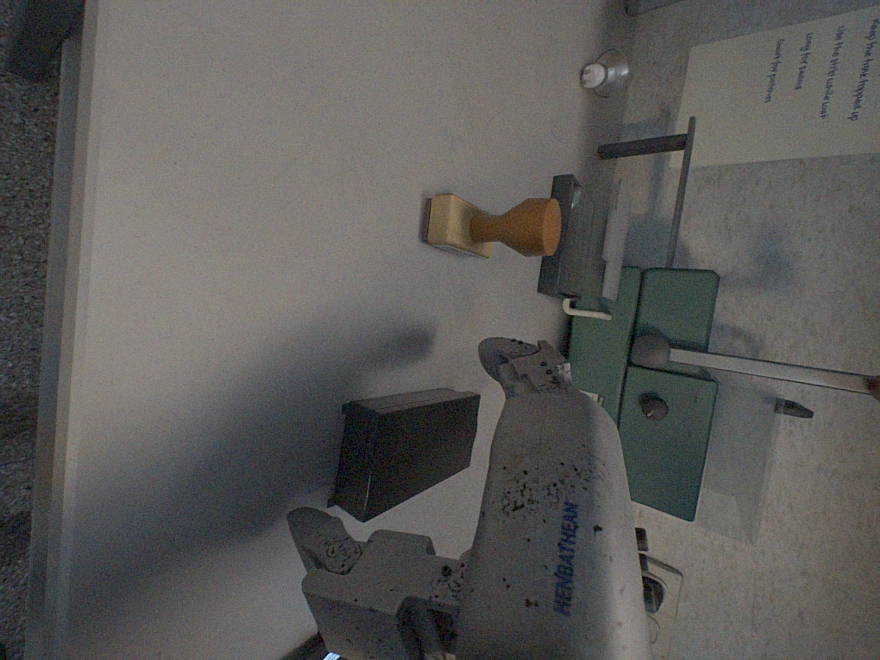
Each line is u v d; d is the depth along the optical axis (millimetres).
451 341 262
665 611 578
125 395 109
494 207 288
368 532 214
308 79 143
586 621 67
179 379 120
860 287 474
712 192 568
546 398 117
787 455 510
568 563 73
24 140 641
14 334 663
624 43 576
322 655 177
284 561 166
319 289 161
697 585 566
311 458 171
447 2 206
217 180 121
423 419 203
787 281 515
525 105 309
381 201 185
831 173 492
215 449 133
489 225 212
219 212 123
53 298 530
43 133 658
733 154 551
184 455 125
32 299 675
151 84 104
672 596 573
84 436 102
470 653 70
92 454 104
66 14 448
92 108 96
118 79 98
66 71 509
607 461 92
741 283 545
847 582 473
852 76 481
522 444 100
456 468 244
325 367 170
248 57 124
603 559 73
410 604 95
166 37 105
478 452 328
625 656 64
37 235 669
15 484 690
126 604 116
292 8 134
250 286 136
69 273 105
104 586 111
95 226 98
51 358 537
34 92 642
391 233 195
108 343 104
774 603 513
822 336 493
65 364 105
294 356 156
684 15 596
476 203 264
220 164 122
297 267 151
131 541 115
